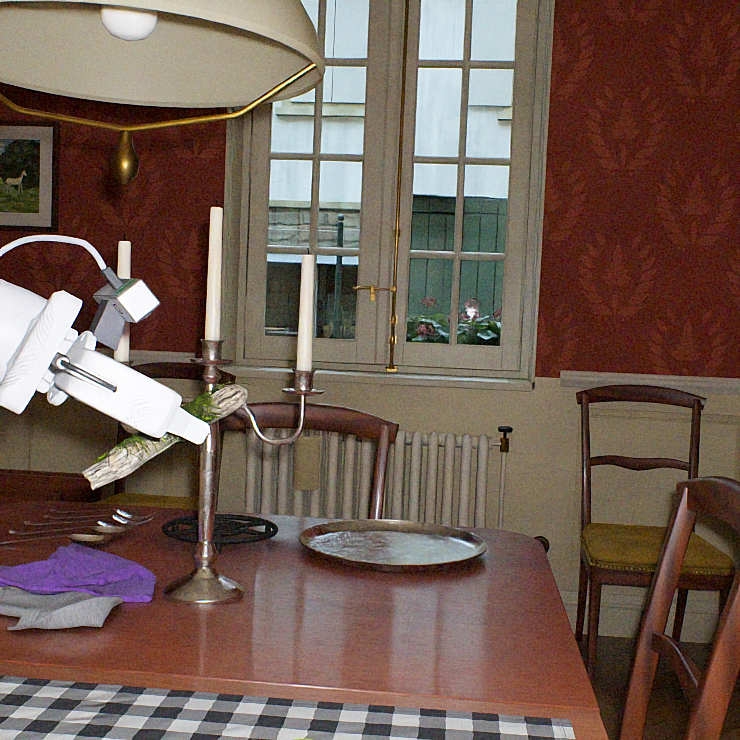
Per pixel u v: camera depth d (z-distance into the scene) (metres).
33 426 3.761
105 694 0.976
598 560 3.010
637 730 1.493
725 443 3.498
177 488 3.716
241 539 1.577
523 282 3.784
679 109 3.450
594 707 0.999
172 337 3.685
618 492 3.547
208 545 1.326
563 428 3.554
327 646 1.148
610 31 3.459
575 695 1.029
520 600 1.373
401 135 3.729
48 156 3.672
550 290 3.531
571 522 3.570
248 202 3.849
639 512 3.543
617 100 3.470
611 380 3.505
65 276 3.714
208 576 1.322
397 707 0.975
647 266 3.492
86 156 3.680
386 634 1.201
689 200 3.464
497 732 0.926
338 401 3.634
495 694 1.022
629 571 2.990
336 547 1.627
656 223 3.480
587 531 3.296
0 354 0.688
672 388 3.495
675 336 3.495
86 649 1.104
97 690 0.986
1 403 0.659
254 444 3.487
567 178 3.503
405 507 3.630
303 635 1.184
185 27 1.165
